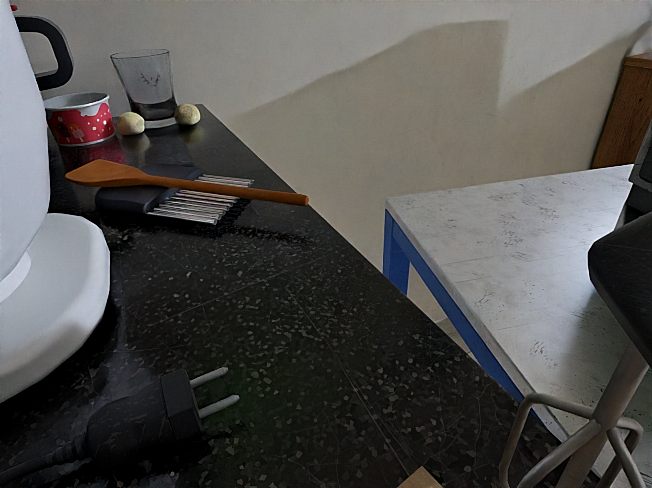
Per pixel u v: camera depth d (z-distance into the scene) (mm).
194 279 293
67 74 470
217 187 365
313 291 276
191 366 226
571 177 606
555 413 288
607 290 50
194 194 391
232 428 194
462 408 198
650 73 1142
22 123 198
